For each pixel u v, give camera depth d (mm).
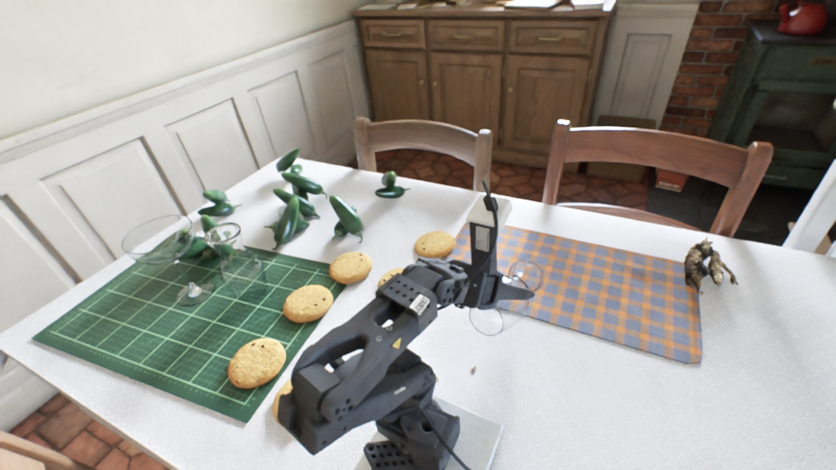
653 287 625
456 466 427
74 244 1391
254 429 490
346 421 302
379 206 875
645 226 750
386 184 874
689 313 580
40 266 1320
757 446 434
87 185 1389
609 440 450
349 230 762
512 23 2064
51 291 1364
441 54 2331
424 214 838
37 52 1210
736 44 2078
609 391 497
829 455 422
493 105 2378
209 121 1750
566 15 1926
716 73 2187
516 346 560
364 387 295
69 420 1356
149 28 1471
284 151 2193
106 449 1266
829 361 508
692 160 725
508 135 2451
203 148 1753
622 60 2356
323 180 989
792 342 533
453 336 581
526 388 508
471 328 590
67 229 1363
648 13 2155
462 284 360
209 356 580
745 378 498
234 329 617
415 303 336
